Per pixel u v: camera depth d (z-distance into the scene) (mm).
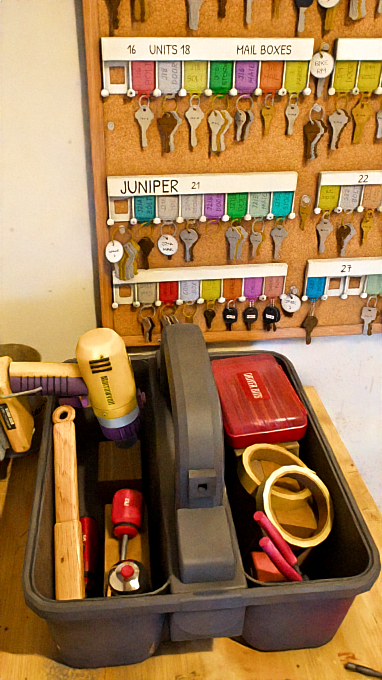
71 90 781
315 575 722
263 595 555
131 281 911
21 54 752
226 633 592
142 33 750
